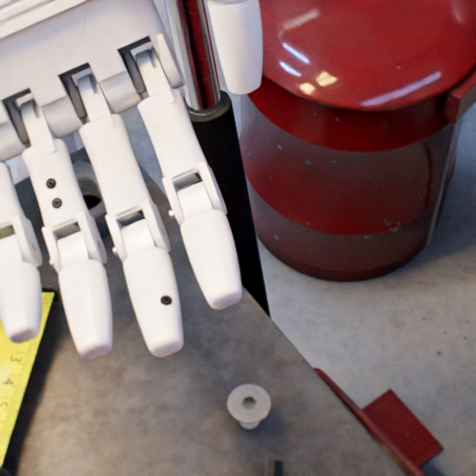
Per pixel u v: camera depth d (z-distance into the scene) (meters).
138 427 0.405
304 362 0.421
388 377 1.387
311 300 1.469
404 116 1.219
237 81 0.307
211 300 0.299
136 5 0.328
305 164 1.305
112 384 0.417
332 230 1.383
